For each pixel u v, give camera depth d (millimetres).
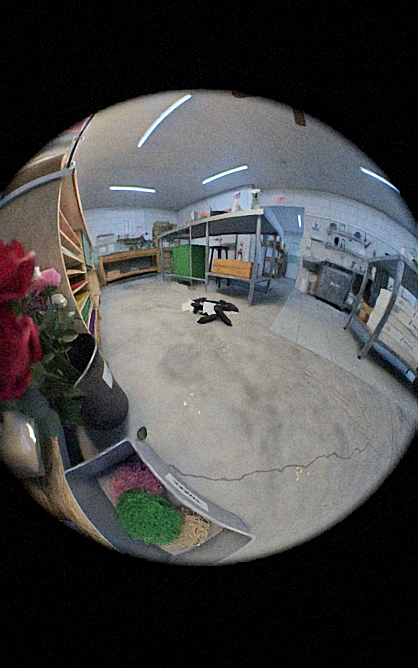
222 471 163
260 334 697
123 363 487
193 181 1475
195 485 128
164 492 100
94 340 238
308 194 827
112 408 223
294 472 104
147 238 3276
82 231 433
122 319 861
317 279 1702
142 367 480
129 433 238
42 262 122
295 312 1022
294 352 543
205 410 334
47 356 85
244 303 1144
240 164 768
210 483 133
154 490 91
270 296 1435
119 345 594
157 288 1675
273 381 411
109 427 213
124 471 112
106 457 111
